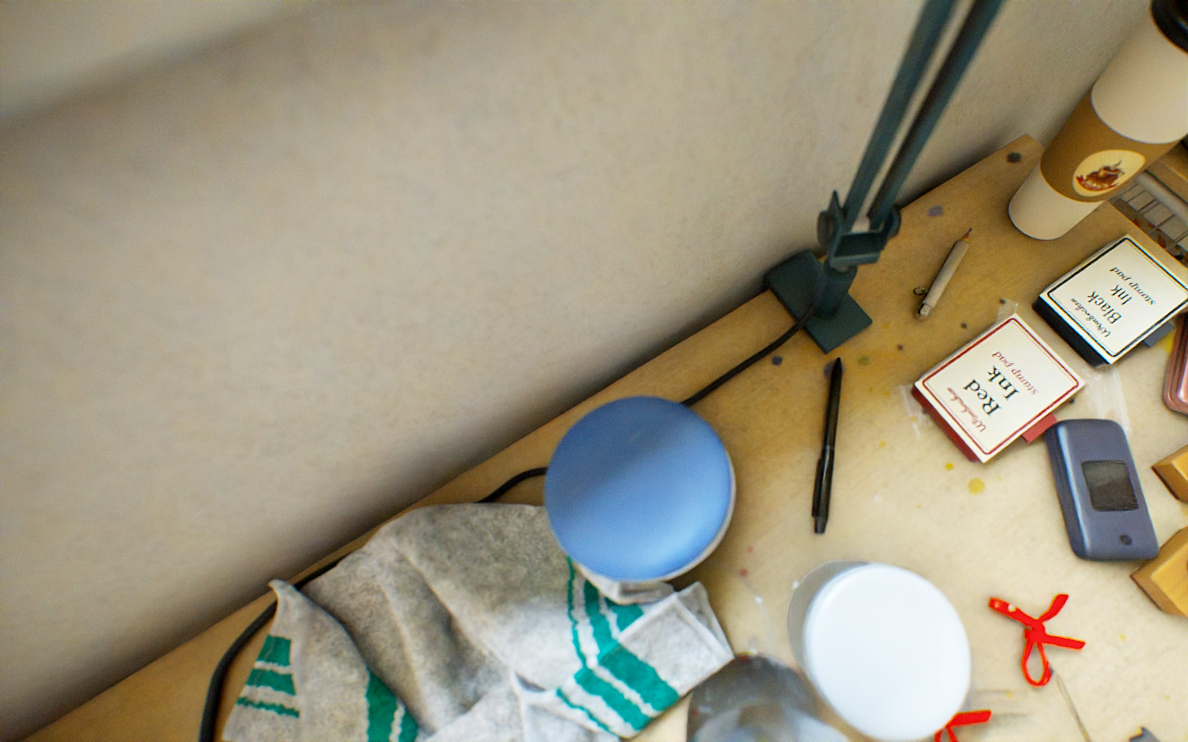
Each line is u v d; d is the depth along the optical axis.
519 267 0.215
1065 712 0.277
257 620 0.282
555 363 0.300
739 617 0.291
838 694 0.210
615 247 0.243
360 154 0.140
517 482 0.312
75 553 0.199
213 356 0.164
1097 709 0.277
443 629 0.267
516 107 0.156
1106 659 0.286
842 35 0.215
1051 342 0.355
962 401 0.321
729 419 0.333
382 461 0.276
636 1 0.151
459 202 0.171
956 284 0.370
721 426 0.331
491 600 0.246
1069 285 0.352
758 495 0.316
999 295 0.367
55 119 0.101
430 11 0.123
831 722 0.274
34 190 0.108
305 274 0.160
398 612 0.251
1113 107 0.281
